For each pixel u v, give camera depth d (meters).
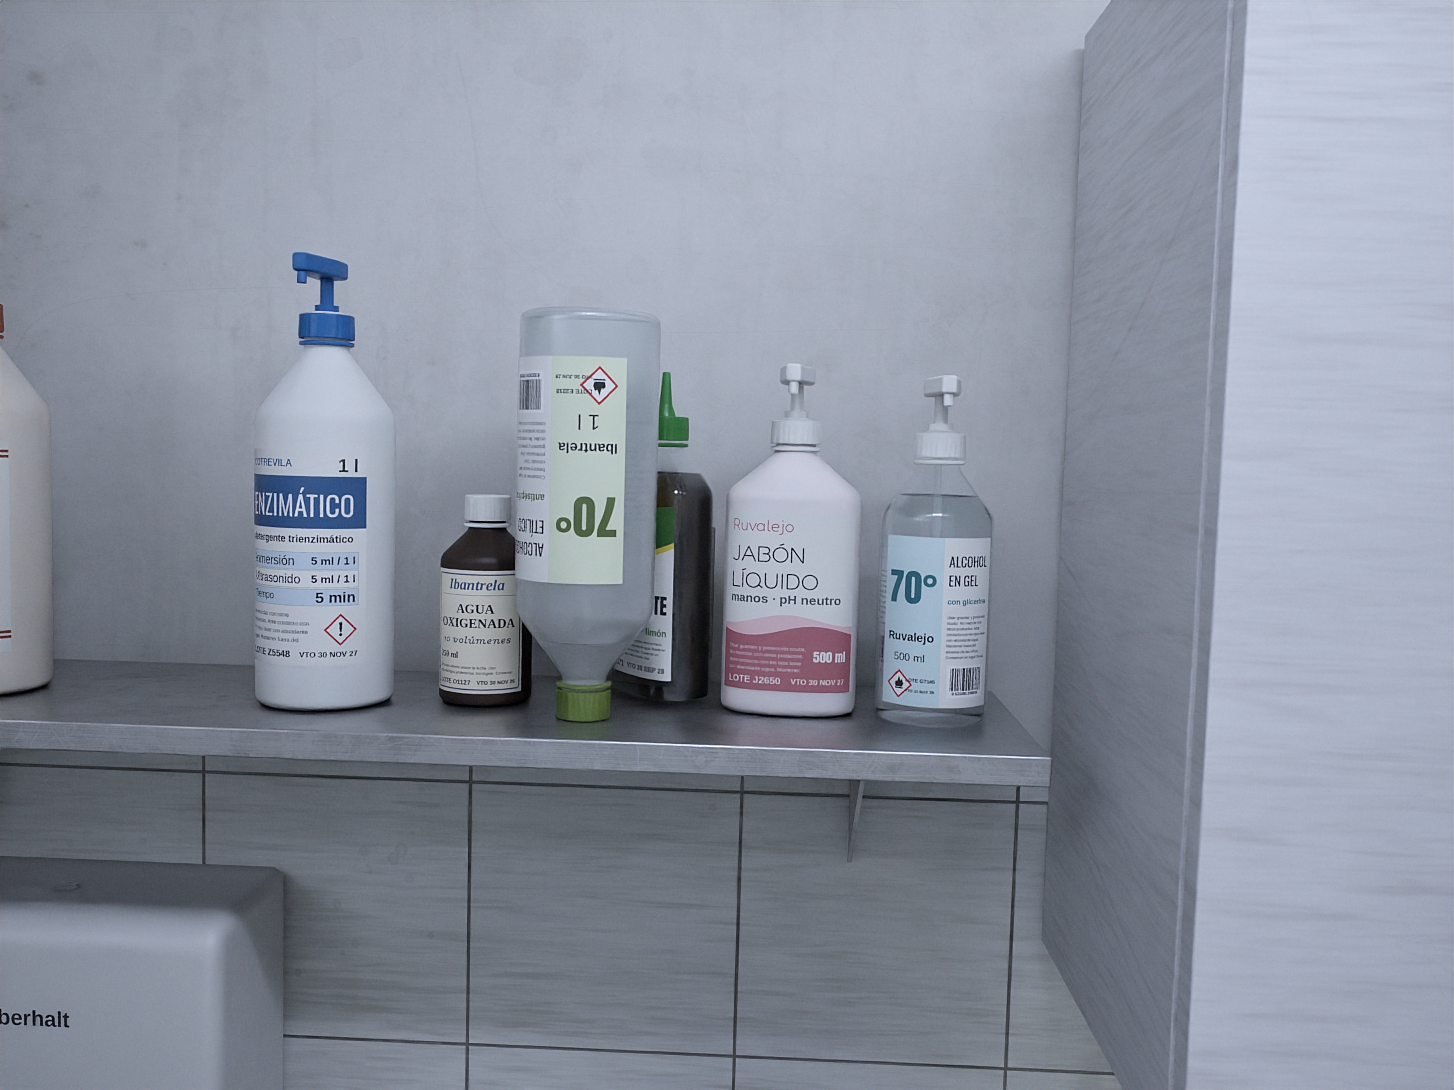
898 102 0.890
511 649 0.812
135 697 0.811
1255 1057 0.601
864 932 0.927
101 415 0.929
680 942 0.933
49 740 0.740
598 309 0.909
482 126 0.903
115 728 0.738
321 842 0.938
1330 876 0.593
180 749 0.738
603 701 0.779
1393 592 0.583
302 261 0.761
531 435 0.746
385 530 0.800
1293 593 0.584
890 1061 0.934
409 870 0.937
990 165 0.891
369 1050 0.949
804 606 0.796
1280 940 0.597
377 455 0.789
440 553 0.927
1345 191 0.570
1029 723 0.919
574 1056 0.943
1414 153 0.568
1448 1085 0.599
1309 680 0.587
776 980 0.933
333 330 0.788
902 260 0.898
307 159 0.909
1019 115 0.888
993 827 0.918
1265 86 0.568
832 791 0.920
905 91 0.890
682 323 0.908
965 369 0.902
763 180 0.898
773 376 0.908
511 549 0.814
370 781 0.933
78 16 0.908
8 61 0.913
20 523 0.802
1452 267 0.571
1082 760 0.813
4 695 0.806
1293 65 0.567
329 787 0.935
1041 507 0.907
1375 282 0.573
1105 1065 0.928
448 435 0.920
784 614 0.798
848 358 0.905
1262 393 0.578
